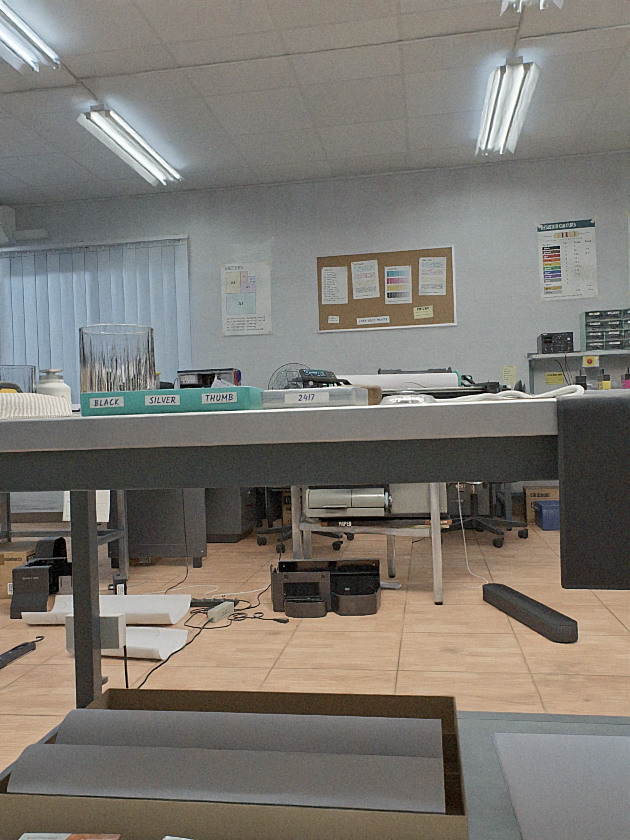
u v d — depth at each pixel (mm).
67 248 6130
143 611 3026
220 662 2365
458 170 5608
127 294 5976
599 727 1286
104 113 4284
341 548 4382
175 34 3599
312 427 736
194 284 5953
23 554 3381
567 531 692
